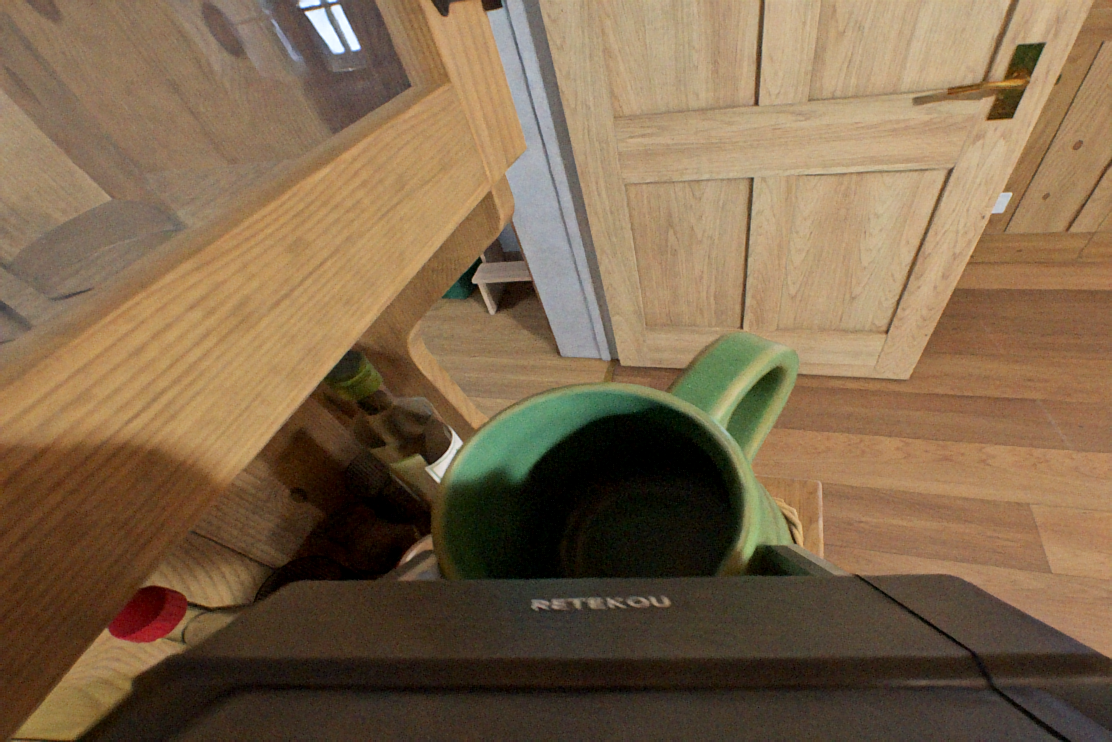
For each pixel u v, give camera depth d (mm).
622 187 1312
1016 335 1724
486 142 243
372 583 74
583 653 53
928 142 1063
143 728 53
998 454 1422
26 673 98
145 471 116
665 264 1504
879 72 991
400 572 113
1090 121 1564
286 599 69
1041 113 1577
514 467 162
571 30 1039
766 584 70
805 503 544
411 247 198
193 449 126
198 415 126
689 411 128
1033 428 1461
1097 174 1682
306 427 553
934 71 969
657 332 1736
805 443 1557
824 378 1731
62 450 101
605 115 1169
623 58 1073
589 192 1346
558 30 1044
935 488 1382
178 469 123
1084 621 1099
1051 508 1289
